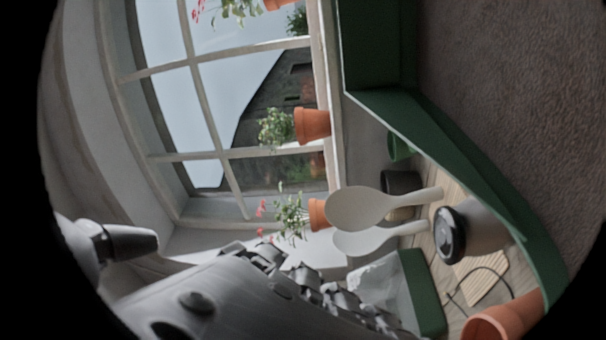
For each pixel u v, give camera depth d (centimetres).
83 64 49.8
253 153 82.4
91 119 55.0
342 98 50.4
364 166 58.4
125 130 73.1
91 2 47.7
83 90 50.6
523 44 12.9
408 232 44.4
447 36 24.5
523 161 14.0
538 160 12.3
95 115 57.5
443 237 18.6
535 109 12.1
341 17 31.4
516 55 14.0
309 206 75.7
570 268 5.5
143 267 86.1
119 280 73.4
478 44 18.8
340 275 83.4
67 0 29.4
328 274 82.2
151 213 82.6
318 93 72.1
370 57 34.1
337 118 49.7
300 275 8.1
